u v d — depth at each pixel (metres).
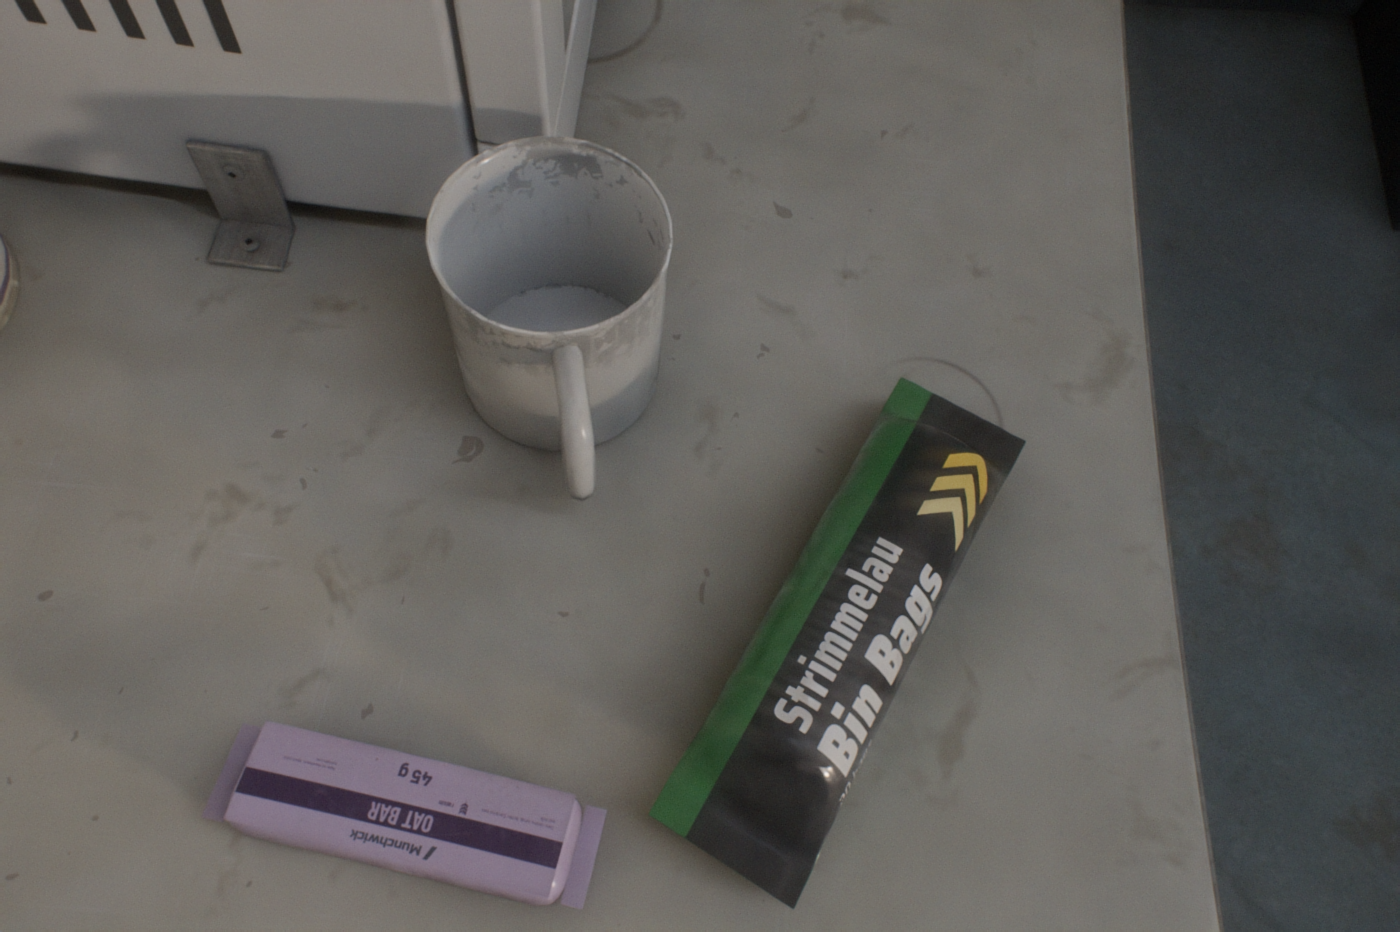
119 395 0.454
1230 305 1.625
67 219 0.491
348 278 0.484
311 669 0.407
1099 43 0.563
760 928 0.374
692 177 0.518
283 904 0.373
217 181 0.471
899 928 0.376
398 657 0.410
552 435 0.437
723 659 0.414
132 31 0.412
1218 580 1.434
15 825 0.382
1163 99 1.797
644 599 0.424
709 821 0.365
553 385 0.405
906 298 0.491
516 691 0.406
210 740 0.395
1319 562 1.451
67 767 0.390
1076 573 0.436
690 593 0.425
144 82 0.433
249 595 0.419
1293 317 1.618
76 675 0.404
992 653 0.420
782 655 0.364
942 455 0.396
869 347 0.479
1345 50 1.849
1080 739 0.407
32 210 0.492
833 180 0.520
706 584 0.427
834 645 0.363
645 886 0.378
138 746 0.394
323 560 0.426
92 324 0.469
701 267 0.495
